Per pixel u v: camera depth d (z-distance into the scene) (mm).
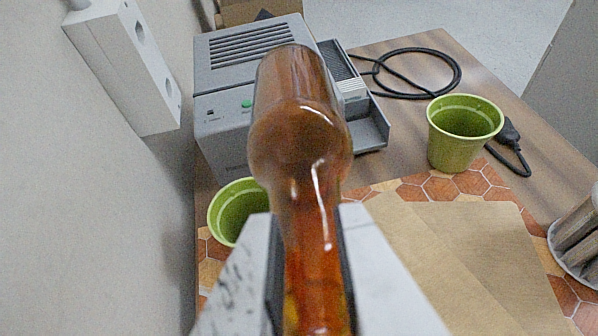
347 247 85
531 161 463
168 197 461
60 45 290
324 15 2460
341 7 2509
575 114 978
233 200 403
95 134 312
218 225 378
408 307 68
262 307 75
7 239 190
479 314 342
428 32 711
